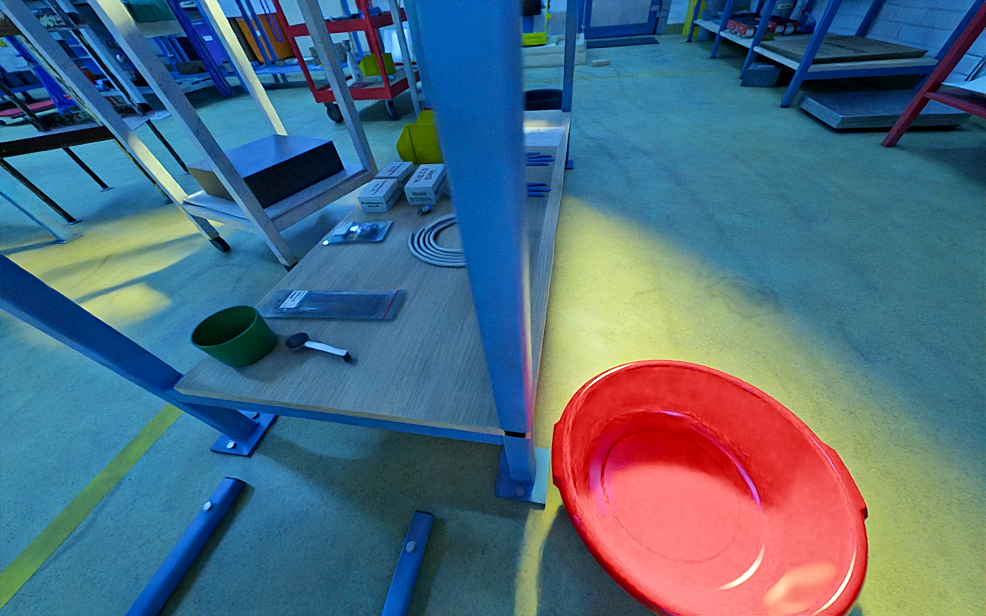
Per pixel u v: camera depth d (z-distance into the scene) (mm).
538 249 712
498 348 294
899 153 1426
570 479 475
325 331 584
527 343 297
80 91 866
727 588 477
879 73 1785
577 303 925
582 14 4419
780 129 1725
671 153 1613
